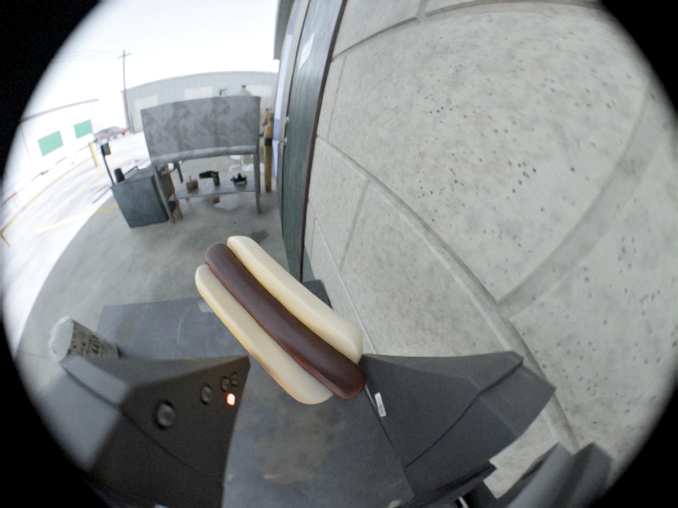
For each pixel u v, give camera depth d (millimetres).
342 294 341
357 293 276
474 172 93
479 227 97
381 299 215
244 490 88
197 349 247
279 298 112
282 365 84
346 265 304
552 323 54
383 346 220
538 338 60
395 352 195
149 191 1133
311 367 84
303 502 98
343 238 305
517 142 62
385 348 215
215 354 256
